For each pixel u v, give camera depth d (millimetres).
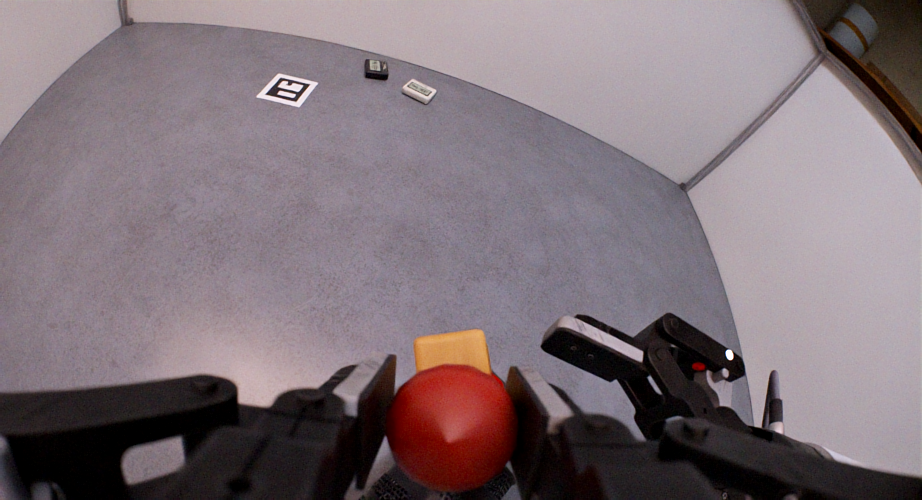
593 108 736
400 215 446
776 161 585
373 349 342
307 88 516
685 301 602
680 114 698
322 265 369
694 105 664
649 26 524
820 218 446
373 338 348
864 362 265
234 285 316
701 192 854
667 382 100
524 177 590
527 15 558
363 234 410
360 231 411
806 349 430
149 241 291
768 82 531
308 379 300
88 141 296
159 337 251
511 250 486
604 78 659
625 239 617
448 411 64
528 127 695
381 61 609
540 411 56
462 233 469
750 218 665
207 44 495
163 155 349
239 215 358
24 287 169
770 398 123
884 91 352
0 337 119
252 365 284
